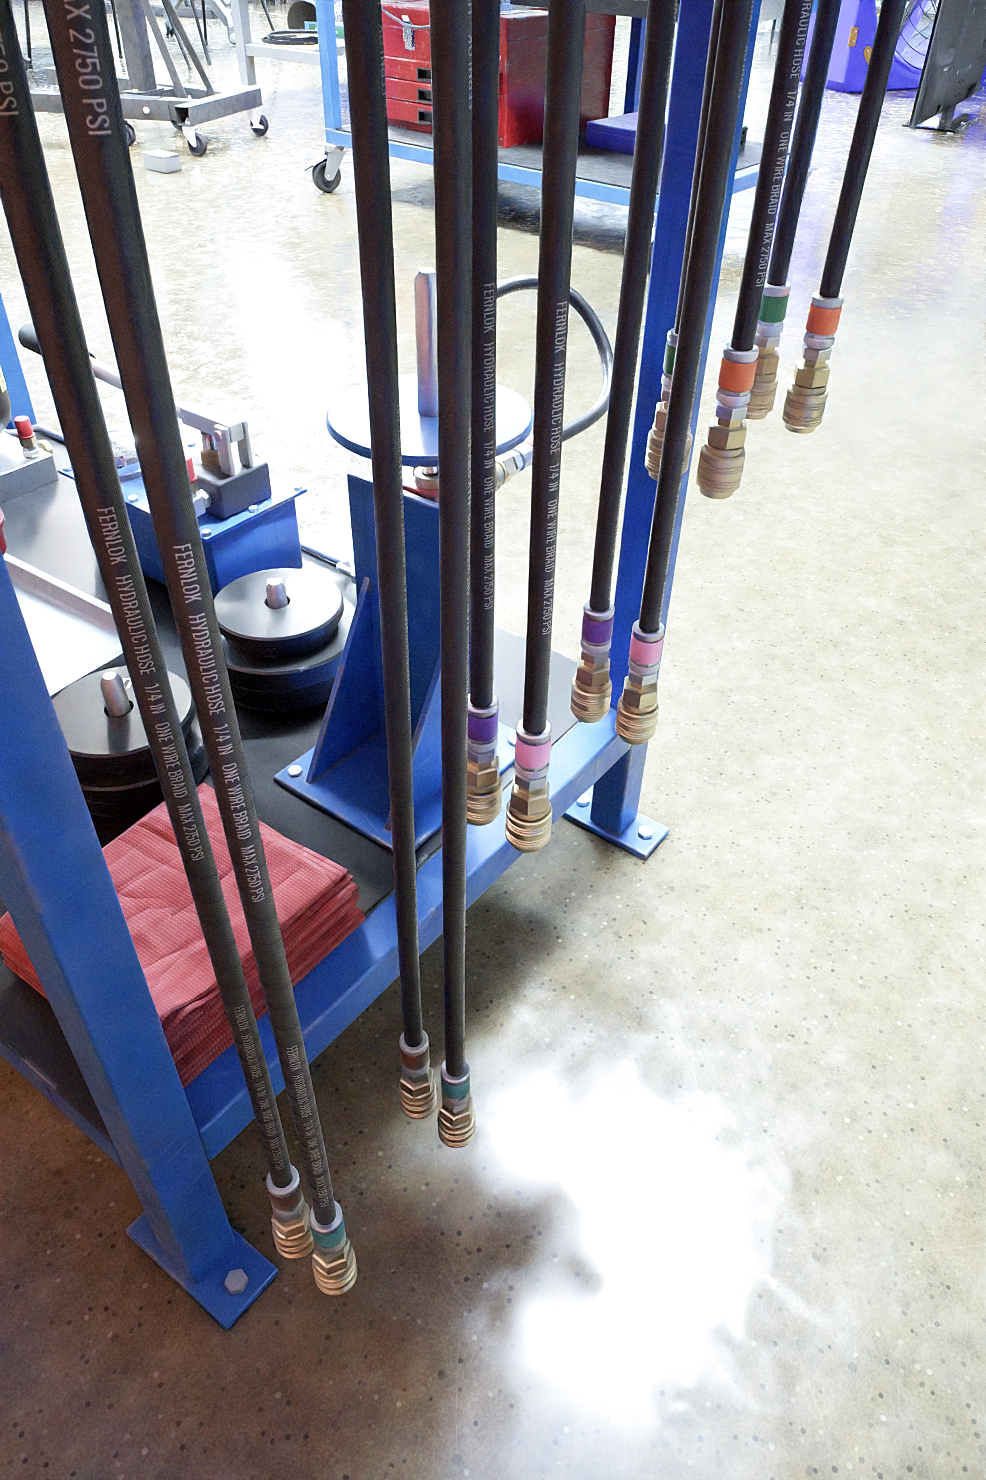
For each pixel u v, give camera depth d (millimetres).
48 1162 795
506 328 2234
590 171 2638
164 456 280
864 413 1916
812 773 1151
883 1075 863
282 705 932
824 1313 720
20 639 388
